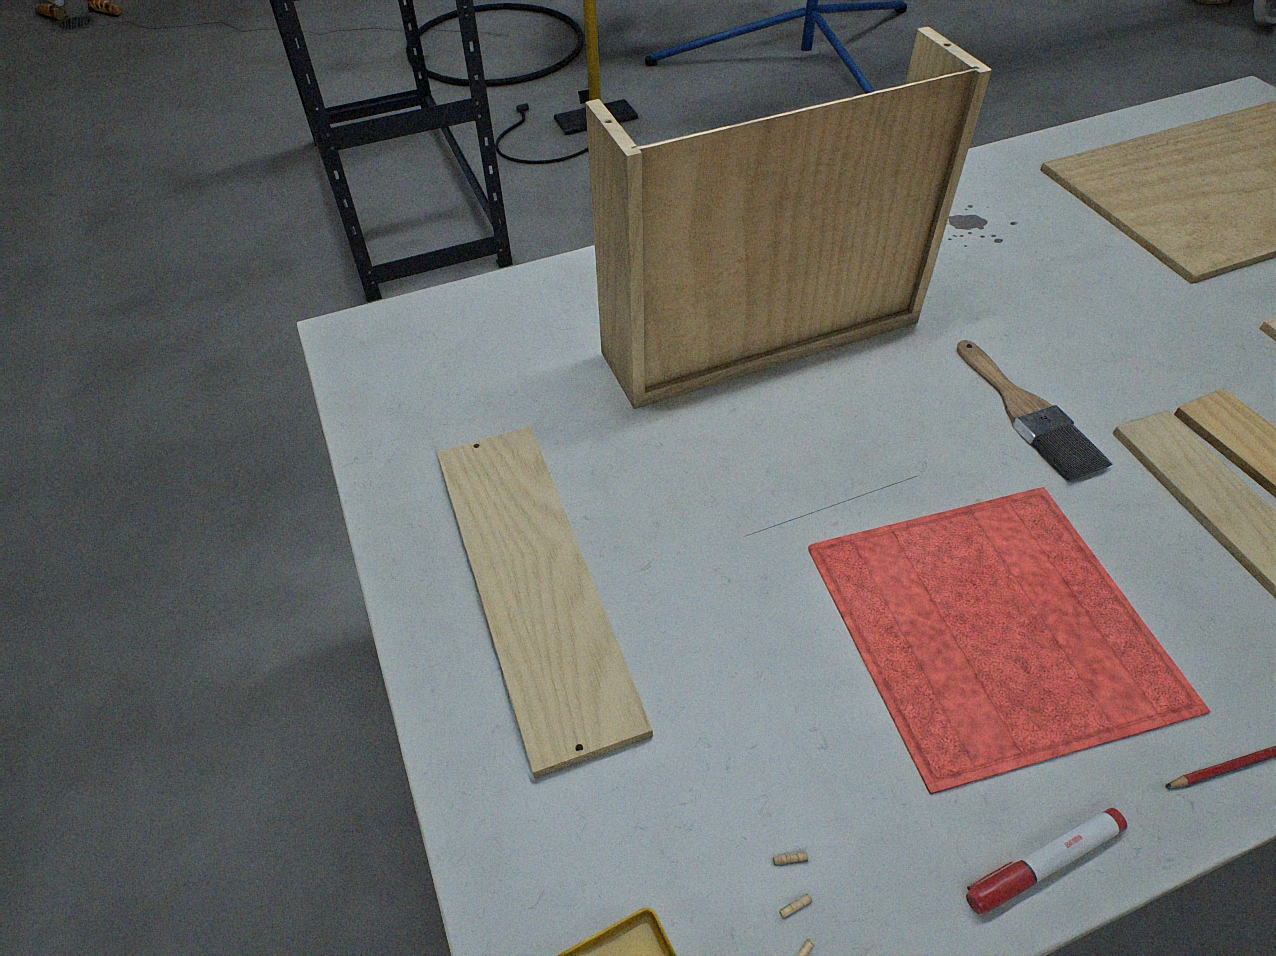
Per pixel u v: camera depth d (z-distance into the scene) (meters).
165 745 1.570
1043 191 1.202
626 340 0.900
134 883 1.421
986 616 0.774
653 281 0.846
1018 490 0.870
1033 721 0.712
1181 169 1.206
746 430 0.931
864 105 0.791
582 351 1.018
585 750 0.697
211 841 1.460
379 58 3.283
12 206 2.705
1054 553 0.815
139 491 1.953
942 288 1.074
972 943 0.614
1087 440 0.893
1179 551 0.819
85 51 3.387
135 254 2.527
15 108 3.108
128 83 3.207
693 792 0.686
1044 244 1.125
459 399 0.973
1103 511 0.851
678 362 0.941
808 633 0.774
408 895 1.398
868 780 0.689
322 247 2.525
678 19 3.431
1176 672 0.736
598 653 0.752
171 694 1.634
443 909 0.637
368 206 2.653
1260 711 0.717
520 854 0.660
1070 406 0.941
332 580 1.788
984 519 0.842
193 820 1.483
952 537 0.830
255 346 2.256
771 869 0.648
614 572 0.820
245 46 3.378
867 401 0.954
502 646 0.759
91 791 1.520
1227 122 1.281
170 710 1.613
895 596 0.790
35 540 1.873
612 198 0.800
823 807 0.676
